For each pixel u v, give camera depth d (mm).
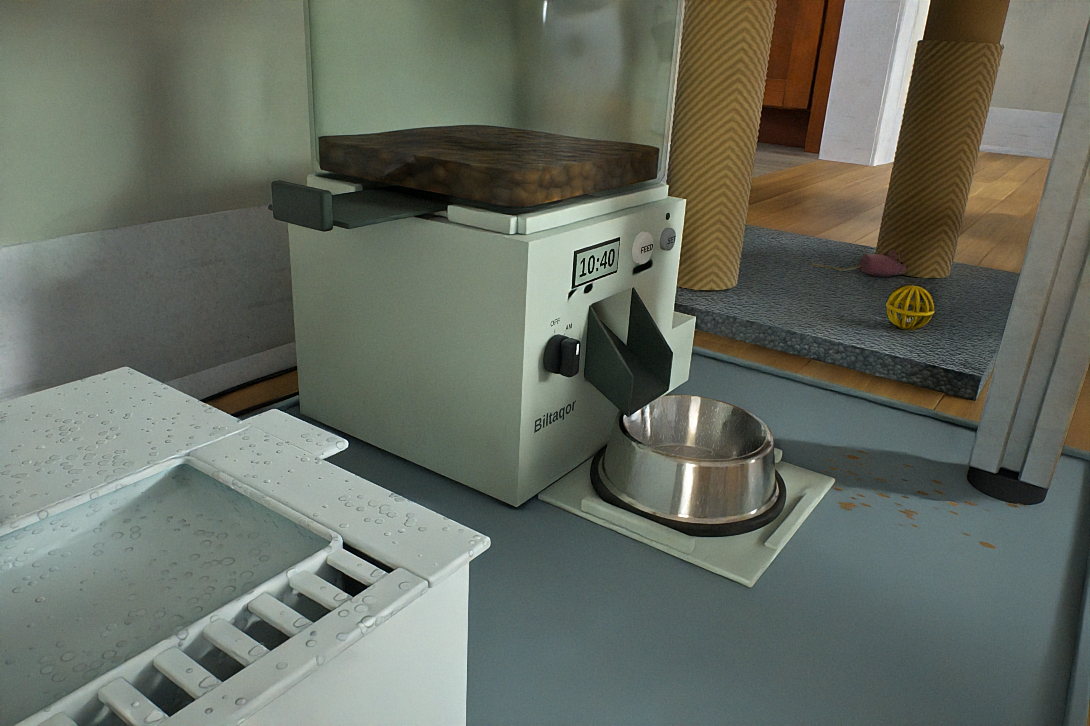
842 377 711
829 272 957
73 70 493
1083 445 609
